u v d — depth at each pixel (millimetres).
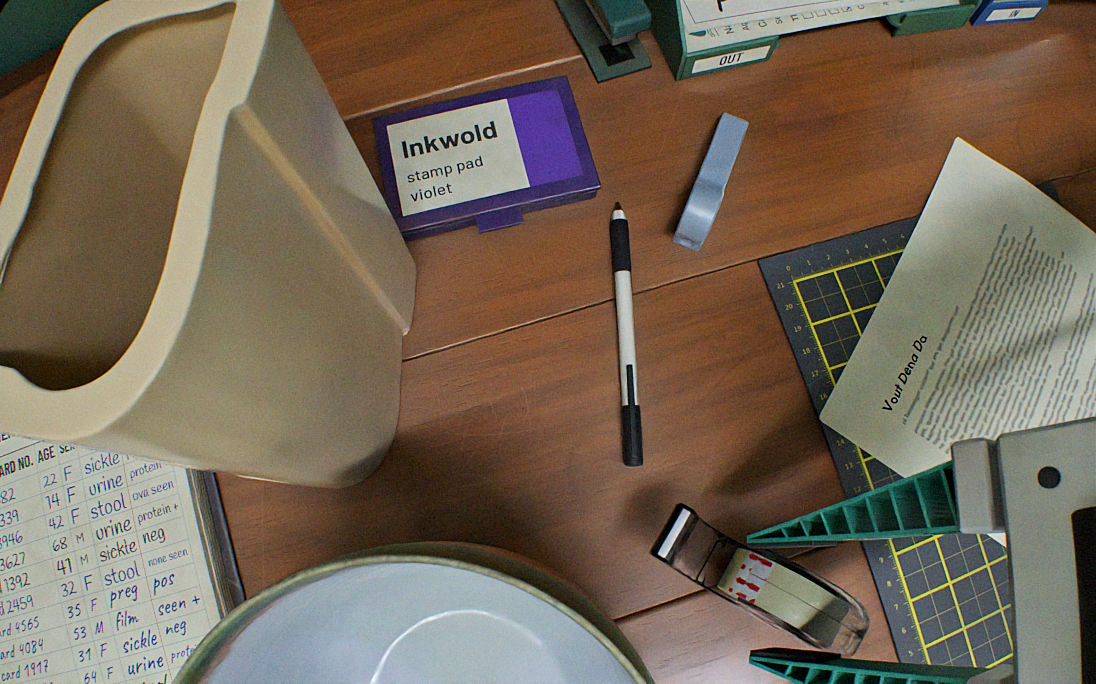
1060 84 378
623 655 164
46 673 267
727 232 343
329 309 213
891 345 327
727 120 341
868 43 377
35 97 360
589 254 338
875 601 301
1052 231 346
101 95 160
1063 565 144
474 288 333
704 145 355
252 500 306
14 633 270
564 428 318
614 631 180
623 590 301
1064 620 140
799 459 317
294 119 166
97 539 283
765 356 328
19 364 143
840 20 362
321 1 375
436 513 307
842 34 377
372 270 251
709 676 292
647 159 352
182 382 135
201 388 143
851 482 311
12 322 139
